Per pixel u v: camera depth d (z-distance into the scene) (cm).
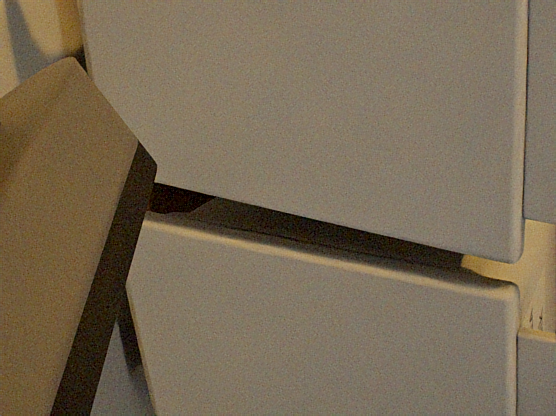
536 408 44.0
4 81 49.8
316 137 42.9
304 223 49.8
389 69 39.9
